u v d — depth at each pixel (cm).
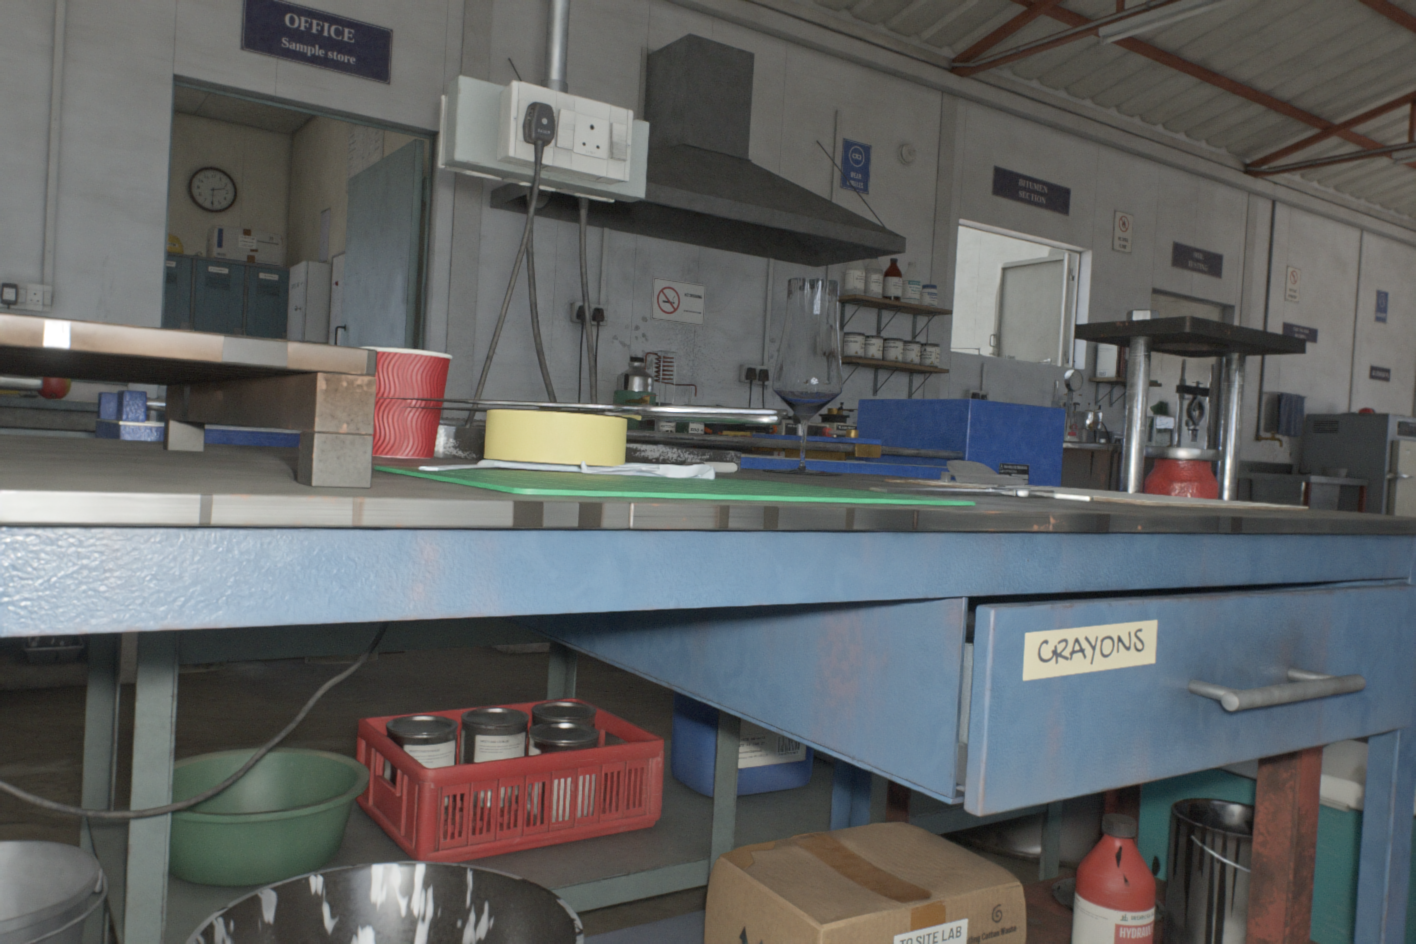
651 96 489.6
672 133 473.3
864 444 180.8
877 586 58.9
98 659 163.4
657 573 51.0
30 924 122.8
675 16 502.0
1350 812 176.1
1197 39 613.1
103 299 378.5
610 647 99.3
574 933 80.1
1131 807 192.5
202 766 157.4
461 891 90.3
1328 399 849.7
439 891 90.5
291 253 715.8
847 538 57.5
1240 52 626.0
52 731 275.4
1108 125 680.4
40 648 320.5
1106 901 141.7
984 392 624.3
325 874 87.9
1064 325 689.5
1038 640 64.0
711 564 52.7
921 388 601.9
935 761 65.5
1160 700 71.3
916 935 109.2
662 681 91.6
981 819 192.1
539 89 127.1
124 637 326.5
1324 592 82.7
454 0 443.2
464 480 53.4
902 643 68.2
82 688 319.5
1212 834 152.1
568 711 183.9
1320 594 82.3
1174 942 156.8
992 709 62.2
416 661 383.5
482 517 43.8
